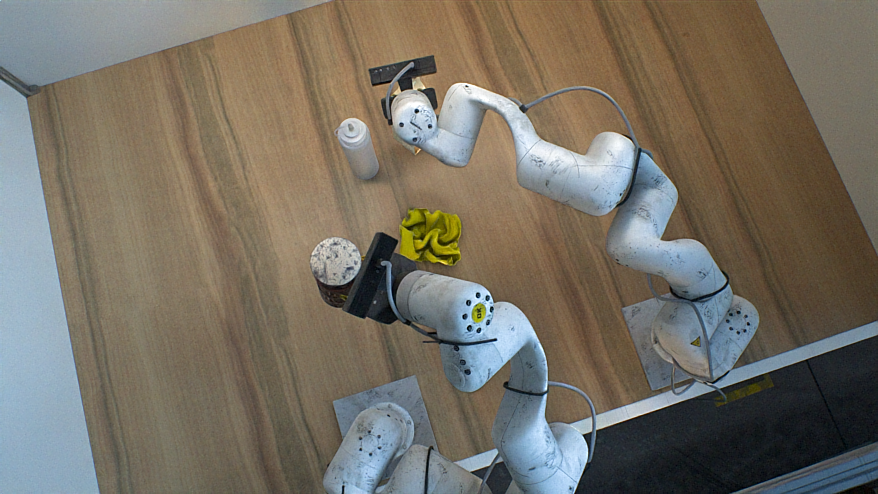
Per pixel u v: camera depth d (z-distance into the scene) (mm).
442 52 1621
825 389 2269
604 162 996
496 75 1605
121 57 1610
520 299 1482
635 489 2207
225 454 1416
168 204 1544
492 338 854
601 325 1466
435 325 849
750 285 1481
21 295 1343
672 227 1513
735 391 2272
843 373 2281
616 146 1007
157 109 1599
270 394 1443
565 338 1461
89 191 1555
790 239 1503
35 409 1273
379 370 1451
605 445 2240
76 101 1608
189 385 1450
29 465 1203
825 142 1550
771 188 1531
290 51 1628
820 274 1484
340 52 1626
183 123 1590
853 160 1475
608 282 1487
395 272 948
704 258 1038
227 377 1453
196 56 1629
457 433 1419
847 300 1470
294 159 1565
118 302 1494
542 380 911
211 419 1433
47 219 1538
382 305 937
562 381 1440
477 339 836
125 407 1441
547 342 1459
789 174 1538
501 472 2226
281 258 1511
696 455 2228
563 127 1572
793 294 1475
